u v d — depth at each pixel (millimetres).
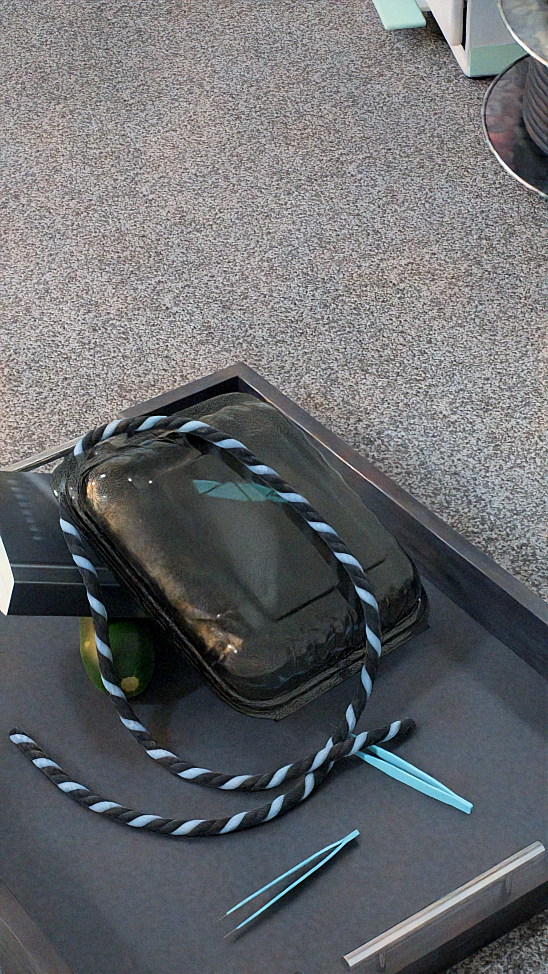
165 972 1155
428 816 1248
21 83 2122
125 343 1712
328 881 1207
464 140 1993
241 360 1686
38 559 1290
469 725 1312
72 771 1287
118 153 1990
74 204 1909
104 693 1321
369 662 1304
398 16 2140
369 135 2007
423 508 1421
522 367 1667
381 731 1287
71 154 1991
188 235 1856
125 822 1245
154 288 1783
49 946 1113
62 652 1379
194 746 1302
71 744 1307
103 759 1295
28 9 2275
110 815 1247
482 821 1243
